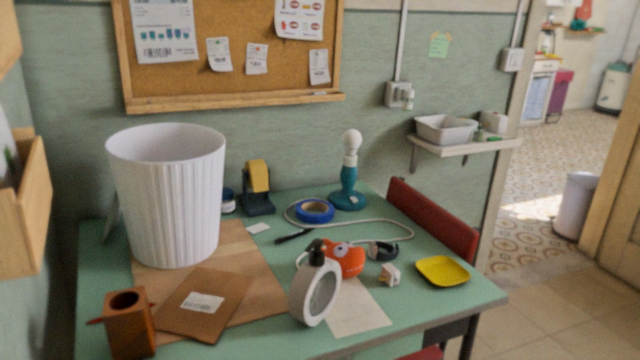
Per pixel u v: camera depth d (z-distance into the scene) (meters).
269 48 1.290
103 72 1.143
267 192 1.352
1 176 0.615
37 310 0.868
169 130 1.142
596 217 2.559
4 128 0.689
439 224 1.251
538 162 4.032
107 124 1.194
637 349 1.962
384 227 1.296
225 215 1.315
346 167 1.365
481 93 1.703
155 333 0.860
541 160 4.083
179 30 1.172
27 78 1.081
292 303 0.869
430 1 1.461
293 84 1.362
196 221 1.021
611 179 2.455
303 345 0.864
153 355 0.814
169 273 1.043
